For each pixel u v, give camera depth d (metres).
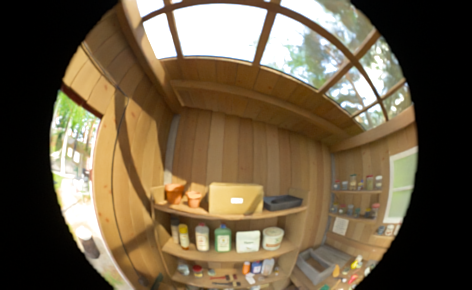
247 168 0.804
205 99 0.858
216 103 0.894
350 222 0.442
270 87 0.595
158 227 0.441
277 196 0.750
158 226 0.445
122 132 0.307
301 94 0.560
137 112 0.396
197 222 0.672
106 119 0.200
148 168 0.528
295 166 0.842
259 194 0.555
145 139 0.496
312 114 0.675
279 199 0.709
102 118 0.182
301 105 0.657
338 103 0.491
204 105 0.954
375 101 0.218
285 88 0.563
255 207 0.536
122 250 0.128
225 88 0.642
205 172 0.769
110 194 0.206
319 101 0.546
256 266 0.509
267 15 0.184
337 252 0.348
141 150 0.462
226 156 0.810
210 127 0.850
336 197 0.764
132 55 0.218
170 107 0.730
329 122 0.687
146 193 0.478
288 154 0.861
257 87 0.625
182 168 0.758
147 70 0.348
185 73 0.576
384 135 0.219
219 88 0.638
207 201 0.720
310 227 0.713
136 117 0.395
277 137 0.887
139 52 0.225
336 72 0.299
